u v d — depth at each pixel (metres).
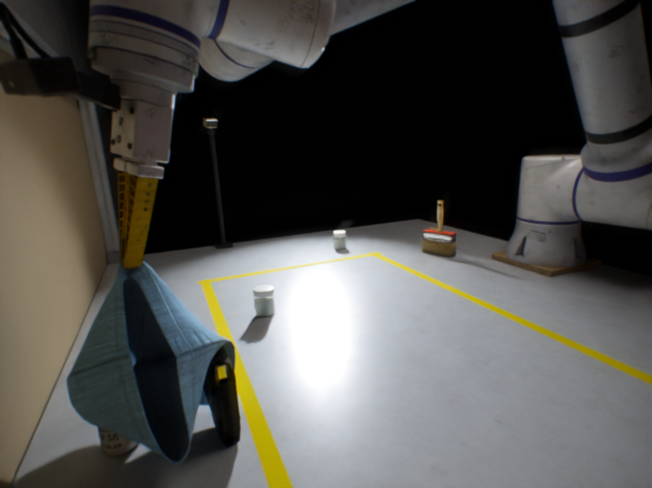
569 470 0.425
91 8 0.357
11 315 0.498
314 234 1.599
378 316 0.816
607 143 0.806
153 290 0.430
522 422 0.498
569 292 0.903
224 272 1.150
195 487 0.421
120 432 0.410
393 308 0.852
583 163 0.878
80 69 1.597
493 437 0.474
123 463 0.458
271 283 1.040
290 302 0.908
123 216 0.424
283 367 0.641
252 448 0.472
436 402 0.541
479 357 0.648
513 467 0.431
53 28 1.198
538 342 0.689
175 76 0.378
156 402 0.457
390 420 0.509
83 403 0.430
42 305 0.615
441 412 0.521
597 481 0.411
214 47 0.503
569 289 0.920
